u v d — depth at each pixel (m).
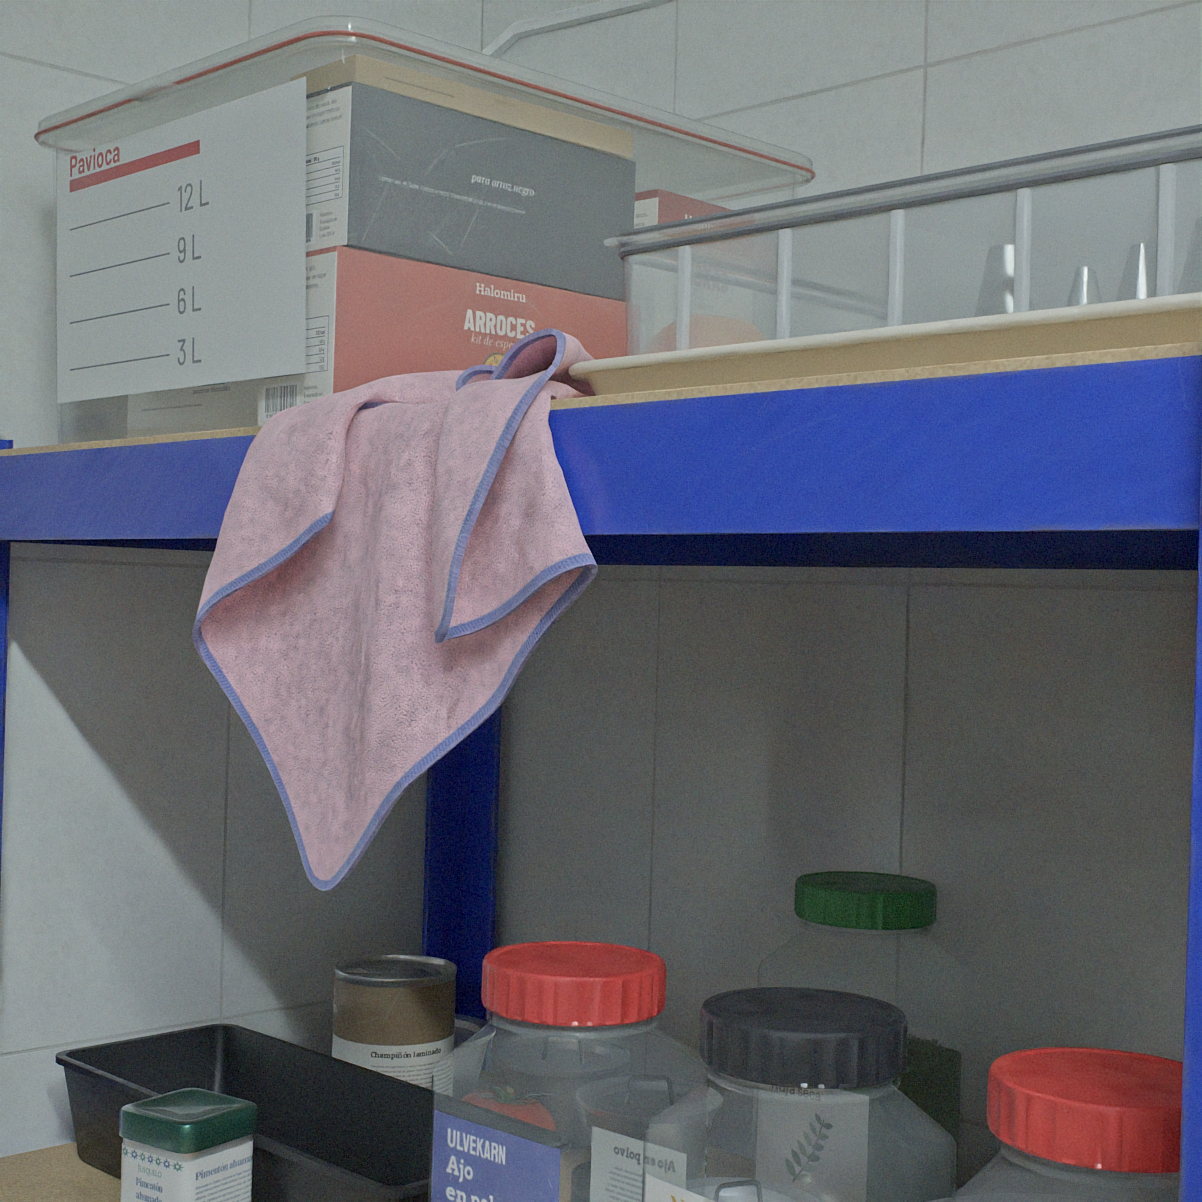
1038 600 0.954
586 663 1.207
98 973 1.101
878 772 1.028
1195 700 0.456
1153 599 0.905
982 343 0.545
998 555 0.949
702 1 1.141
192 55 1.132
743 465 0.578
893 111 1.030
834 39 1.062
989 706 0.975
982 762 0.977
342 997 1.044
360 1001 1.034
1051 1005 0.943
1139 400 0.476
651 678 1.163
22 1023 1.066
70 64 1.074
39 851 1.071
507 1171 0.673
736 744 1.108
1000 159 0.977
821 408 0.555
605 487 0.624
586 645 1.208
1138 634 0.911
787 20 1.089
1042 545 0.930
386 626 0.691
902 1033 0.616
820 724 1.060
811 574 1.067
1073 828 0.936
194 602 1.143
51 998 1.079
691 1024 1.131
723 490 0.584
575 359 0.680
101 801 1.100
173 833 1.136
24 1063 1.068
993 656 0.974
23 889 1.065
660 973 0.697
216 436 0.812
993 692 0.973
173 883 1.137
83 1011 1.094
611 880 1.186
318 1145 1.025
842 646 1.049
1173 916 0.894
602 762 1.194
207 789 1.153
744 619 1.105
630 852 1.173
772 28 1.098
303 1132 1.036
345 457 0.731
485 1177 0.681
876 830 1.029
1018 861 0.960
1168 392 0.470
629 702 1.177
